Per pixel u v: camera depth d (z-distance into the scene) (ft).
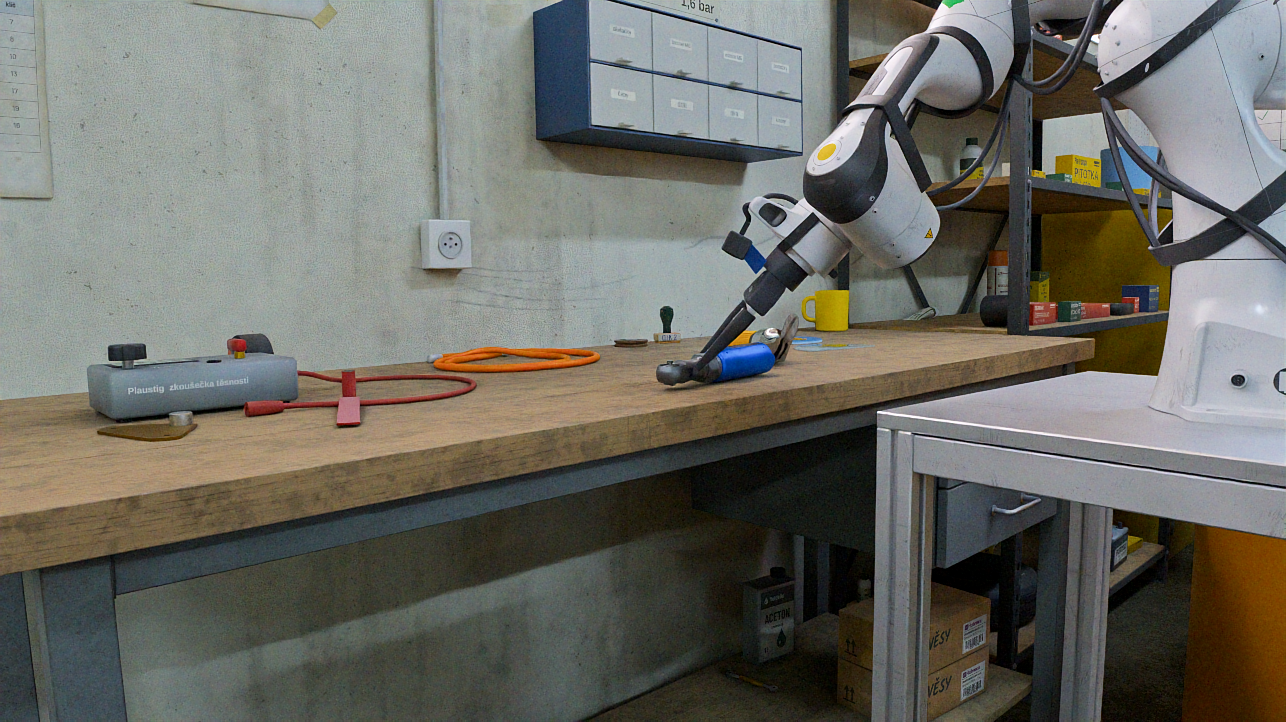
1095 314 7.943
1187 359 2.509
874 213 3.076
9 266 3.641
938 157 8.755
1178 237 2.597
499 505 2.731
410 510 2.523
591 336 5.855
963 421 2.535
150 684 4.122
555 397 3.382
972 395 3.053
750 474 5.692
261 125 4.326
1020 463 2.397
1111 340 9.864
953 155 8.958
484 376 4.140
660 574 6.436
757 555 7.185
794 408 3.527
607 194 5.872
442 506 2.593
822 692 5.928
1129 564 8.753
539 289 5.545
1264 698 4.928
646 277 6.158
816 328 6.864
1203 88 2.389
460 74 5.066
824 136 7.451
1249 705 5.040
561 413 2.986
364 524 2.428
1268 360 2.367
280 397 3.272
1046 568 5.807
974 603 5.733
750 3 6.718
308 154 4.498
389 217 4.827
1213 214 2.465
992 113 9.492
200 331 4.195
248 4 4.233
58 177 3.744
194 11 4.073
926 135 8.576
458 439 2.538
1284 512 1.902
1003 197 7.591
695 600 6.711
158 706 4.151
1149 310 8.806
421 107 4.913
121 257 3.938
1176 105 2.448
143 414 2.956
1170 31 2.377
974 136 9.241
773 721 5.555
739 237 3.411
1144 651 7.611
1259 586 4.969
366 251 4.749
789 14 7.043
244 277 4.320
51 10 3.675
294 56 4.412
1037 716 5.922
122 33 3.872
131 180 3.944
